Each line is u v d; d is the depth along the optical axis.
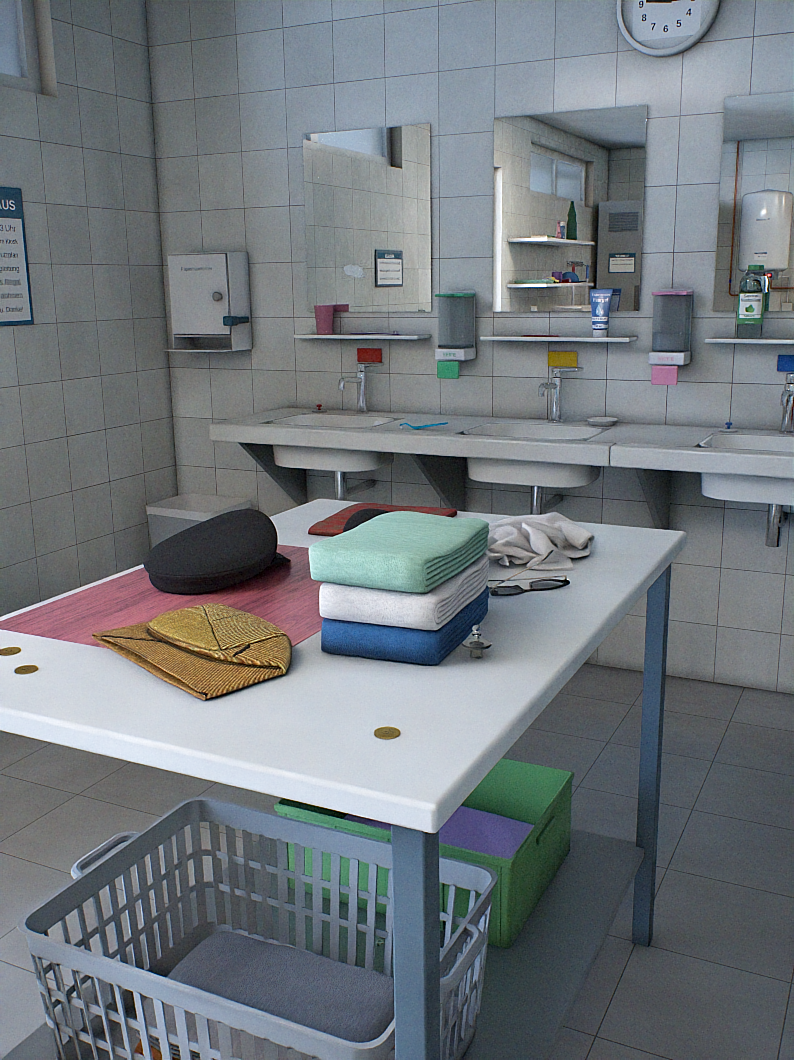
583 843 2.067
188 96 3.859
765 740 3.019
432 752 1.034
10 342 3.426
